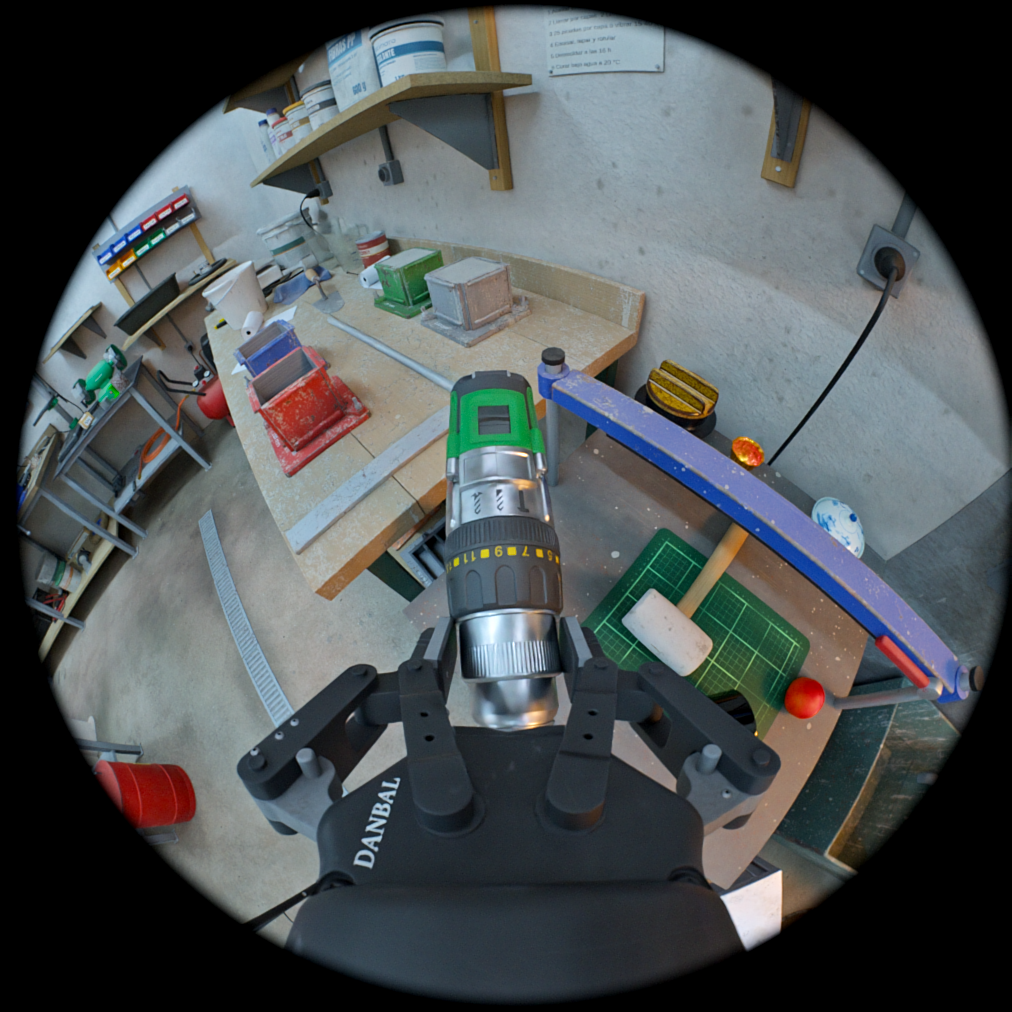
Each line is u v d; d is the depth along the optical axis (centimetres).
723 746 6.5
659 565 45.2
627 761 32.9
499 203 58.6
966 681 11.9
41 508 96.4
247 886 56.8
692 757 7.0
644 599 37.3
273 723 97.7
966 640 29.8
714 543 46.3
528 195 52.9
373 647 113.6
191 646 113.3
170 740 87.7
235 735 93.5
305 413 44.6
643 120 28.8
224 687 104.1
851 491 45.4
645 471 53.7
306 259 101.9
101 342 101.0
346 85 30.4
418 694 8.6
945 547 31.1
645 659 39.0
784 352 42.0
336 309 76.7
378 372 57.6
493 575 13.7
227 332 87.6
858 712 54.8
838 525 37.6
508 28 22.1
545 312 63.6
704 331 51.1
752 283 38.5
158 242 95.2
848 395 37.0
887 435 34.4
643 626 36.5
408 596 61.0
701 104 21.9
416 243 81.5
